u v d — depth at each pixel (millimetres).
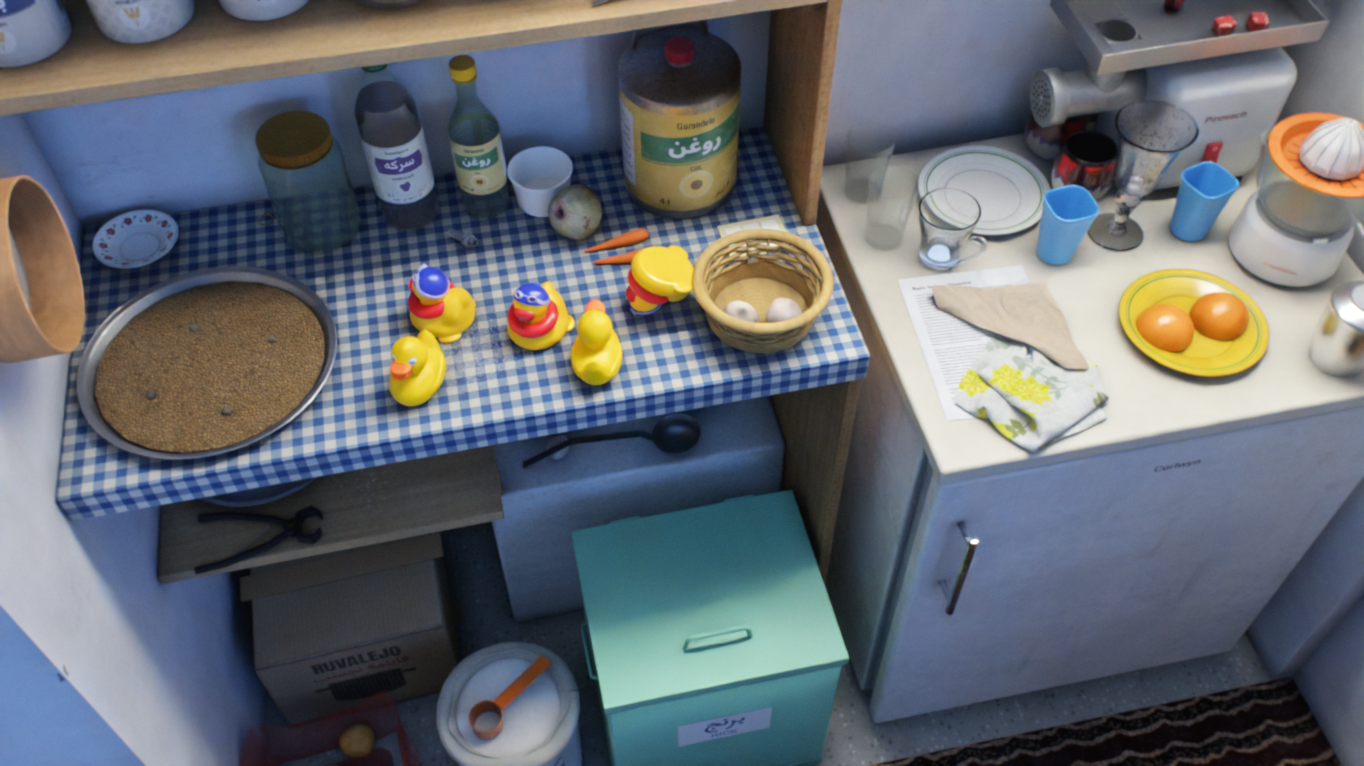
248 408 1520
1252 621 2166
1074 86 1712
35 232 1396
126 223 1710
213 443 1489
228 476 1483
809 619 1887
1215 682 2270
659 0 1401
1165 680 2274
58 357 1548
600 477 2037
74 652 1432
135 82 1324
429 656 2157
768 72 1756
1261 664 2291
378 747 2215
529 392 1539
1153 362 1656
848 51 1773
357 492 1856
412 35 1366
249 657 2218
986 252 1786
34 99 1315
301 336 1591
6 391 1372
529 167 1752
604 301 1631
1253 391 1624
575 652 2320
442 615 2102
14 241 1395
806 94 1582
